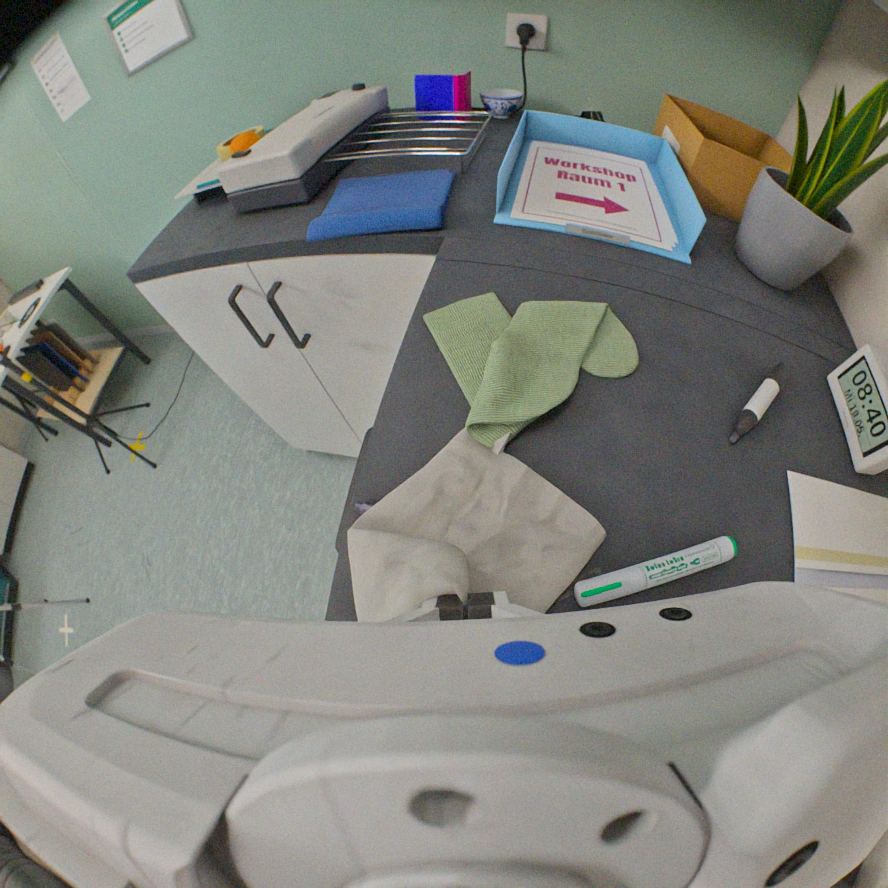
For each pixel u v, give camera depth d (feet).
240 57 1.114
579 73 1.454
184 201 2.389
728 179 1.199
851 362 0.923
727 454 0.949
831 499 0.905
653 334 1.073
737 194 1.258
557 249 1.195
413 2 0.978
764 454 0.956
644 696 0.173
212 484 3.909
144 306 4.005
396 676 0.195
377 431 0.933
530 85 1.607
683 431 0.964
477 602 0.404
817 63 0.694
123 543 3.587
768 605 0.243
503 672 0.200
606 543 0.861
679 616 0.249
